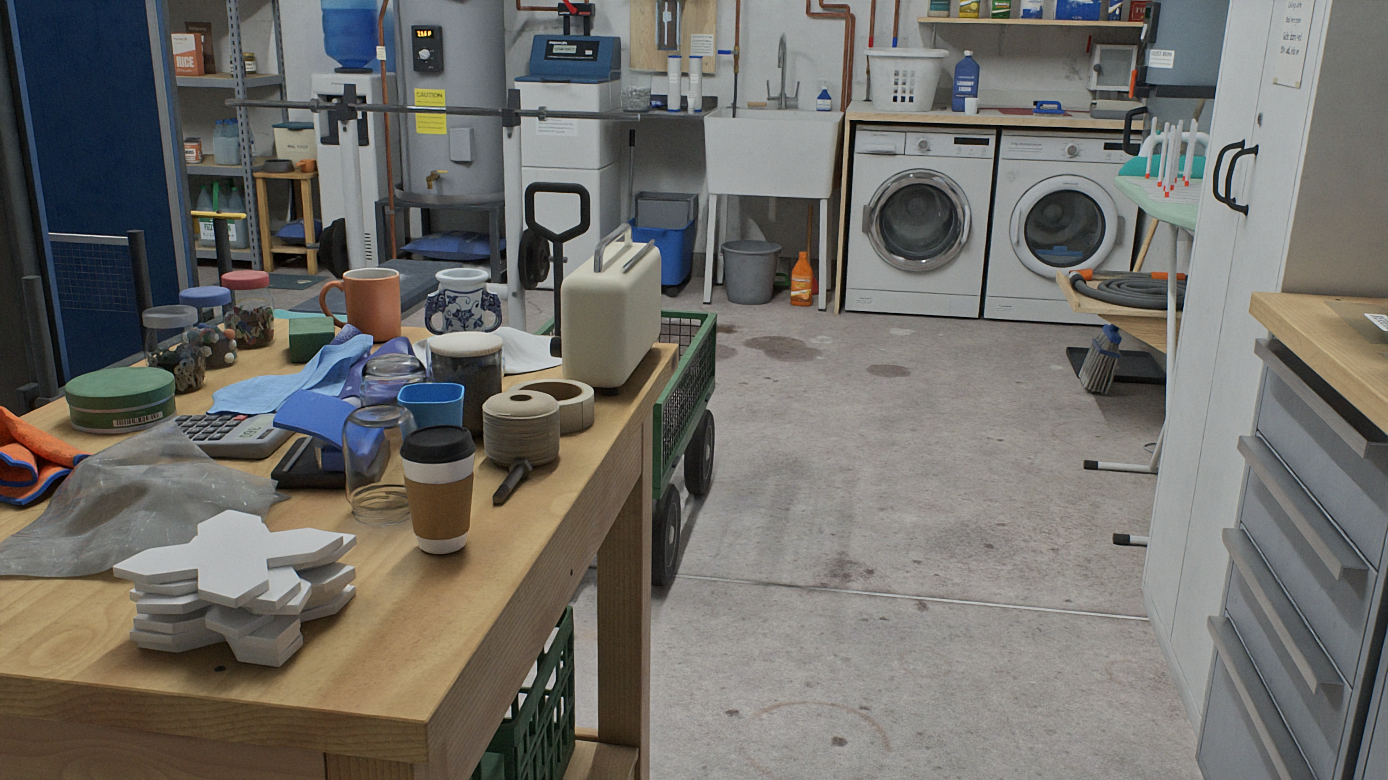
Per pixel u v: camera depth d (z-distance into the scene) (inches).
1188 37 141.55
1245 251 87.02
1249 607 79.32
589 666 99.98
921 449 150.77
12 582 40.05
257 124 248.15
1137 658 103.03
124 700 34.26
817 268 238.69
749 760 88.00
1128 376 179.31
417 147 221.04
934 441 153.65
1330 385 67.92
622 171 238.84
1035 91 221.22
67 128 92.29
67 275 96.19
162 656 35.77
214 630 35.12
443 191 222.11
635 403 59.21
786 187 211.62
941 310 213.97
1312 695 67.36
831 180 210.68
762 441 152.37
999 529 128.02
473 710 40.84
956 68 204.05
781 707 94.72
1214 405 92.19
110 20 89.08
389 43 238.52
